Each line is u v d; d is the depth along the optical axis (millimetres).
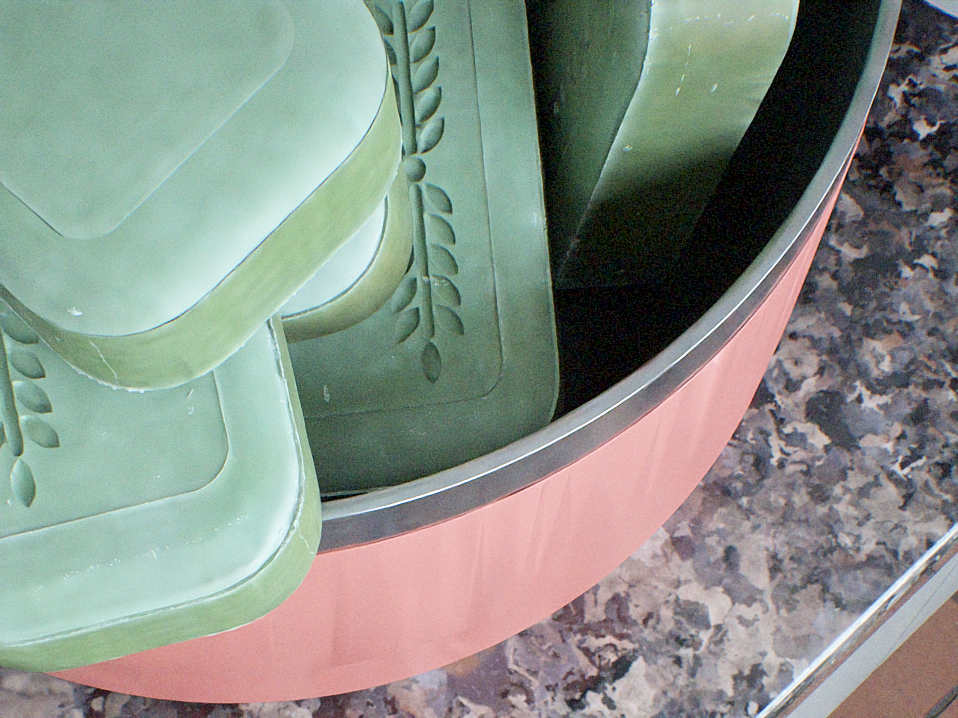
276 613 320
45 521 258
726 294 294
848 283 396
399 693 374
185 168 237
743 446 387
